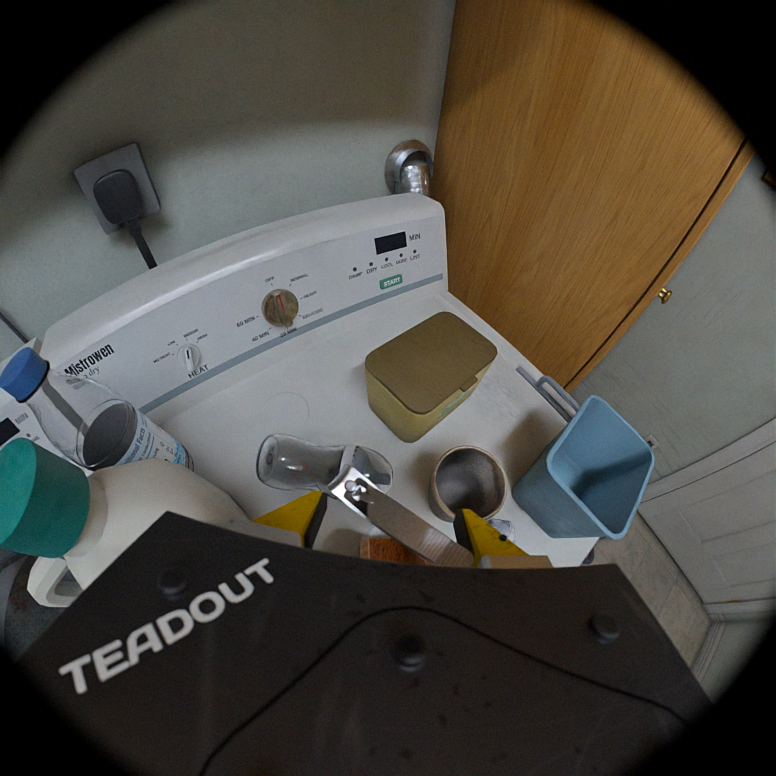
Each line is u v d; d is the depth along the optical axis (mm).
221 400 421
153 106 226
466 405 438
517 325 646
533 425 424
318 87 332
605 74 204
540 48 241
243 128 331
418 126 483
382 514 93
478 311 736
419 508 350
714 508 784
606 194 327
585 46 193
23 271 244
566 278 477
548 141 349
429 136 515
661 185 247
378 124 442
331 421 412
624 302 397
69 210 247
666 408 906
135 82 184
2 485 81
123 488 161
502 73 318
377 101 399
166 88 216
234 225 459
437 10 268
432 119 481
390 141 486
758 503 585
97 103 172
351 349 489
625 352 995
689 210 232
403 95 408
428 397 321
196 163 332
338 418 415
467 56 335
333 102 367
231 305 375
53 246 261
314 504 92
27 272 250
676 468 932
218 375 415
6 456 89
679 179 221
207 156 334
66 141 179
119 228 300
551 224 443
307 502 93
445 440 404
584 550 317
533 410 440
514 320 647
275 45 243
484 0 226
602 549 1112
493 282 643
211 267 337
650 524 1139
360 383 451
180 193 353
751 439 582
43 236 240
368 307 514
